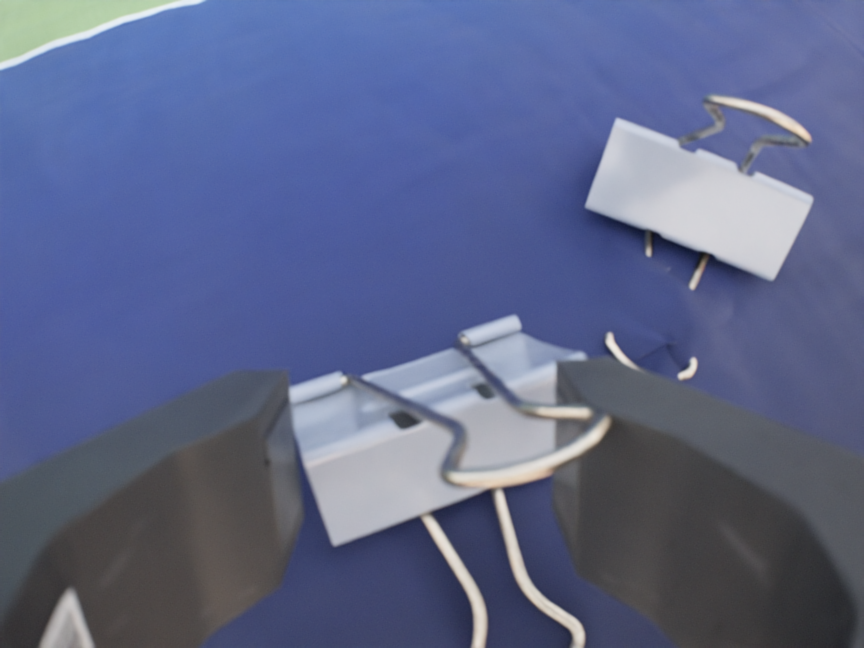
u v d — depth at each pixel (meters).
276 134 0.173
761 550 0.054
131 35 0.195
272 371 0.097
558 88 0.190
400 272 0.151
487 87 0.188
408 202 0.162
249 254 0.151
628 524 0.075
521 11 0.212
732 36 0.217
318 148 0.171
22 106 0.178
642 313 0.143
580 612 0.113
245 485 0.077
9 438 0.123
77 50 0.190
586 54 0.201
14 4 0.211
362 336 0.141
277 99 0.181
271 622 0.109
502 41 0.201
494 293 0.149
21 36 0.199
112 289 0.144
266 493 0.080
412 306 0.146
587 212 0.164
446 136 0.175
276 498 0.084
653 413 0.074
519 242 0.157
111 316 0.140
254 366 0.136
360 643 0.109
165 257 0.150
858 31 0.235
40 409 0.127
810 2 0.240
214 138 0.171
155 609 0.063
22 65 0.187
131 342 0.137
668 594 0.069
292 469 0.095
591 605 0.114
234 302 0.144
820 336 0.148
